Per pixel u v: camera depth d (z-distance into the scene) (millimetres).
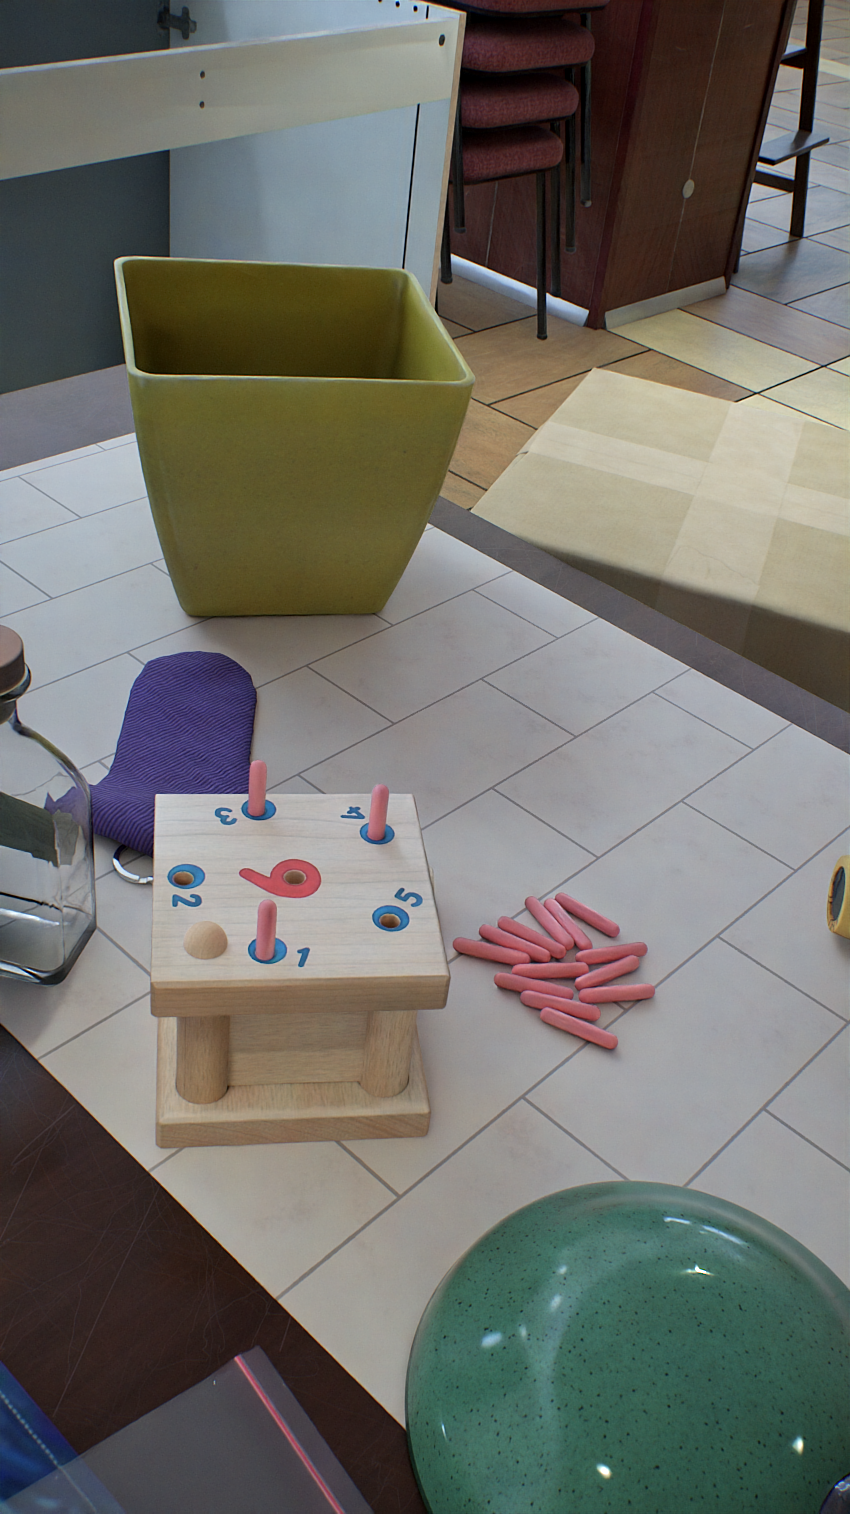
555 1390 454
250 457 792
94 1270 519
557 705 844
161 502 802
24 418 1073
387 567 869
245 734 781
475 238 3702
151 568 917
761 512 1616
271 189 2273
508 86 2959
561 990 647
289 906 547
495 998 649
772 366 3482
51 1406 477
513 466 1651
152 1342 500
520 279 3651
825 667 1461
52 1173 550
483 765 789
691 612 1483
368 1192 558
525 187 3536
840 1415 459
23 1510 449
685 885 726
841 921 683
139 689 803
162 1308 510
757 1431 445
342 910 549
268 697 818
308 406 777
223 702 801
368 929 542
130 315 904
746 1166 589
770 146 4011
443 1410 468
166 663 822
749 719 855
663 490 1633
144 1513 453
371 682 841
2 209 2166
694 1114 607
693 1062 631
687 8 3226
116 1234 532
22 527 941
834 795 803
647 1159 586
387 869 571
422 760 786
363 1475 471
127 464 1030
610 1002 655
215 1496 460
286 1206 549
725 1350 463
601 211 3411
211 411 767
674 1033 644
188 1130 558
